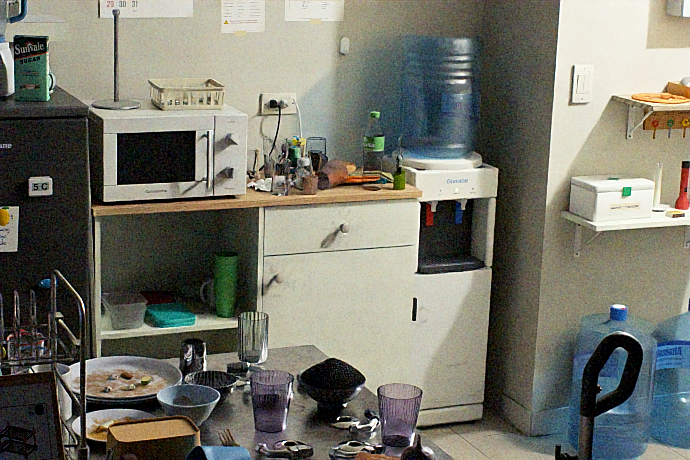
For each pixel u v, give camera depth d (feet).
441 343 15.973
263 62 15.601
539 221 15.642
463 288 15.919
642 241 16.109
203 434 8.885
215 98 14.701
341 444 8.747
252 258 14.727
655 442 16.081
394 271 15.225
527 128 15.754
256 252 14.604
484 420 16.545
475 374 16.246
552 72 15.212
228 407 9.347
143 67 15.091
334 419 9.131
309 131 16.002
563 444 15.925
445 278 15.798
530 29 15.569
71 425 8.949
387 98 16.284
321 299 14.962
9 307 13.058
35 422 7.246
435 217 15.994
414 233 15.213
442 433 16.110
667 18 15.550
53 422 7.278
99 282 13.969
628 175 15.619
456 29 16.423
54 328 8.333
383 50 16.127
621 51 15.418
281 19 15.567
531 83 15.618
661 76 15.694
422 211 15.912
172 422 8.420
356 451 8.531
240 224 15.006
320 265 14.865
